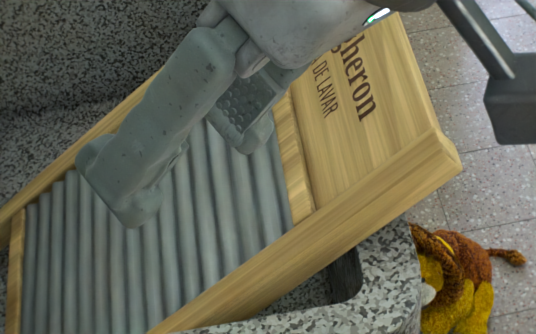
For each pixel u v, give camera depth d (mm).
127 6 1251
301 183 794
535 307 1782
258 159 858
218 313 788
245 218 830
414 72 780
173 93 359
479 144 2086
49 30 1260
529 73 352
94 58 1292
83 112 1331
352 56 838
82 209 1018
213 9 346
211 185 890
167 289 852
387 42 816
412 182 721
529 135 358
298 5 322
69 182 1066
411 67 783
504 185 1997
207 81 348
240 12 336
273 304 1072
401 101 769
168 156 387
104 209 997
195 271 846
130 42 1284
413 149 726
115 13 1256
